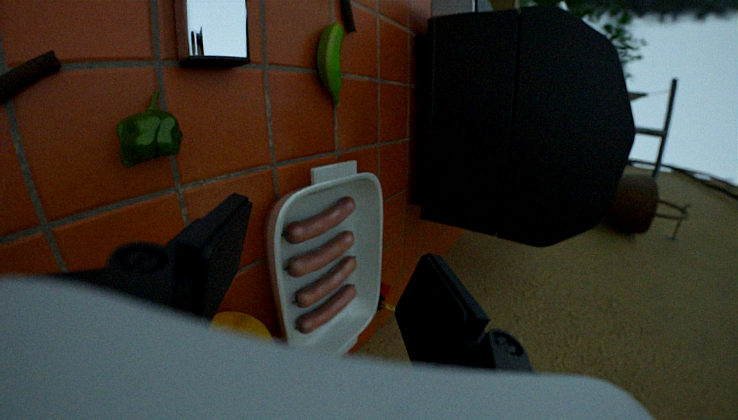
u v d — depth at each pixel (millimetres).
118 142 155
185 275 51
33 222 119
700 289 561
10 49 89
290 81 266
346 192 373
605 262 764
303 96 285
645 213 824
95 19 122
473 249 900
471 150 431
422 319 87
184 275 51
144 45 152
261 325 238
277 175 281
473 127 418
